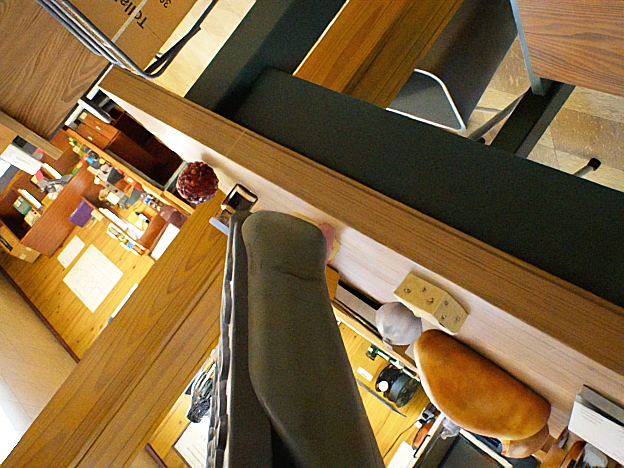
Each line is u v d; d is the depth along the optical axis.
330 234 0.452
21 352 4.355
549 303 0.319
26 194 5.762
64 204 5.537
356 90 0.969
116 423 0.898
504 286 0.334
